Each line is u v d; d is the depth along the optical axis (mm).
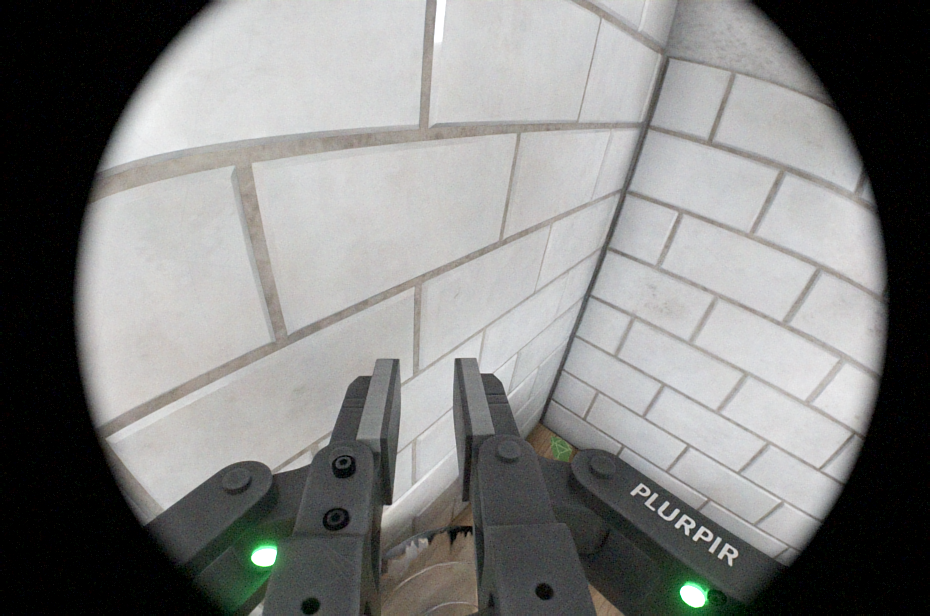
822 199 285
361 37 106
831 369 329
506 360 356
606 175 339
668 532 55
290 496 63
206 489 56
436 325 222
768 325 359
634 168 391
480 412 85
